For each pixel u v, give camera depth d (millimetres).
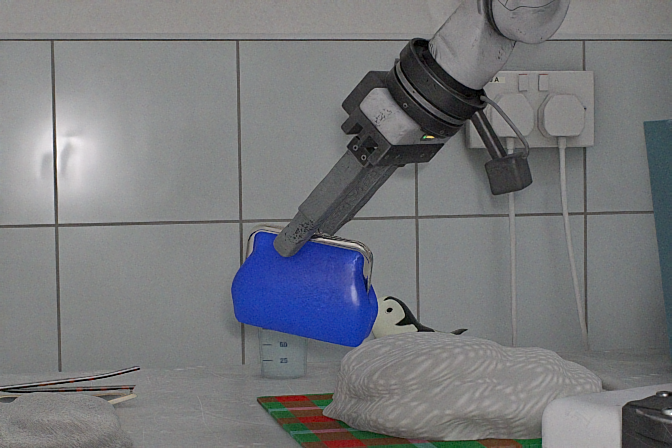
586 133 1683
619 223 1720
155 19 1615
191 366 1634
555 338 1711
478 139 1660
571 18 1703
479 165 1686
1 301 1593
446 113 1011
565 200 1667
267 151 1640
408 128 1003
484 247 1691
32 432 1089
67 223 1602
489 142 1013
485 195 1689
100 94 1604
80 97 1600
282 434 1162
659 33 1724
